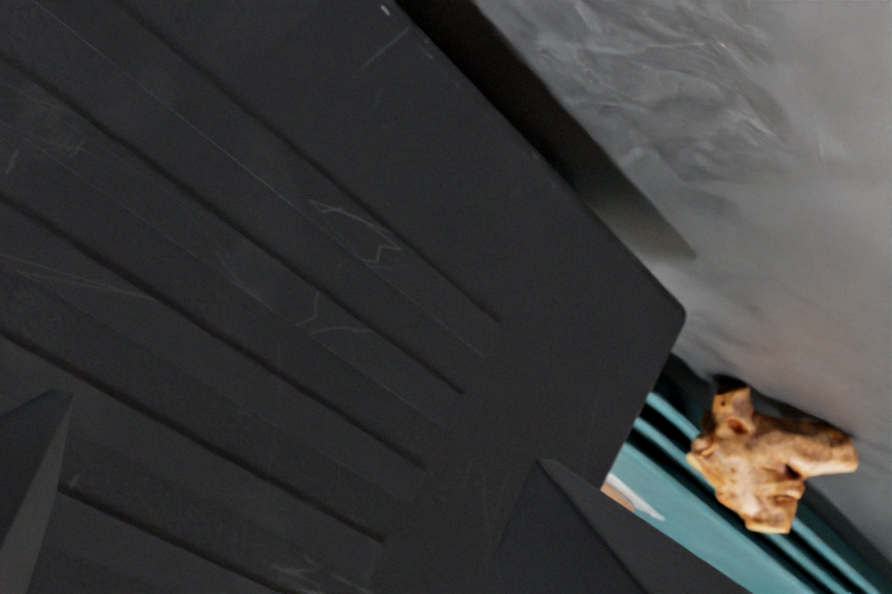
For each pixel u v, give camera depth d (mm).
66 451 205
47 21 186
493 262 263
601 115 270
